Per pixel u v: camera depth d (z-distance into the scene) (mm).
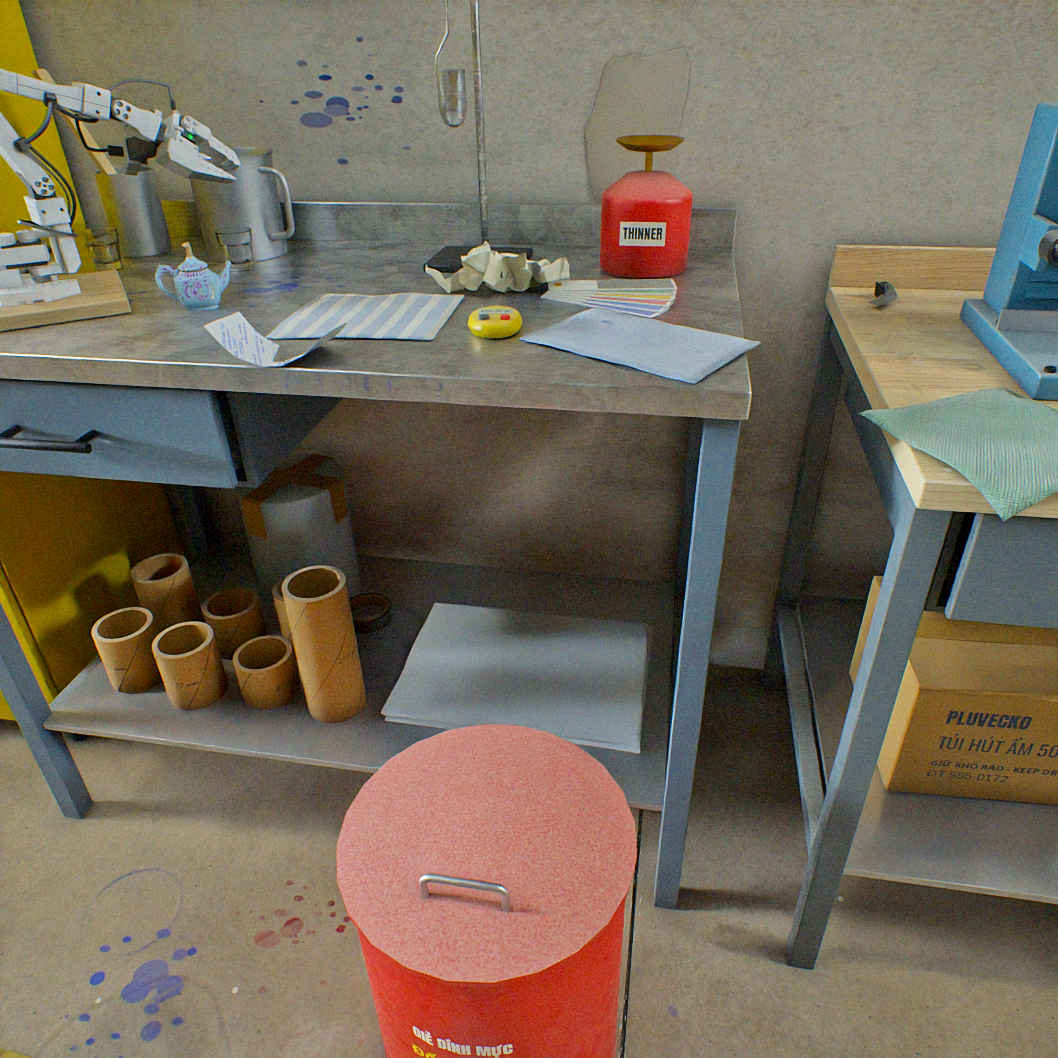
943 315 1096
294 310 994
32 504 1329
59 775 1318
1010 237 980
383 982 804
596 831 833
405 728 1247
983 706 1026
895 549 785
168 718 1273
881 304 1119
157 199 1242
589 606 1503
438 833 826
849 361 1081
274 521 1391
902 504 788
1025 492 677
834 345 1193
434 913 756
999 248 1012
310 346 878
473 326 890
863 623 1268
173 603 1382
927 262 1185
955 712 1037
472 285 1034
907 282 1205
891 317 1092
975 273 1182
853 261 1202
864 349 986
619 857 814
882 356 964
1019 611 766
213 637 1278
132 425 908
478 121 1111
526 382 783
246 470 948
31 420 930
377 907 769
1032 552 731
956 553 806
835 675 1332
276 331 919
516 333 904
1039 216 918
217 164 1132
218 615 1415
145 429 908
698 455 1384
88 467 952
